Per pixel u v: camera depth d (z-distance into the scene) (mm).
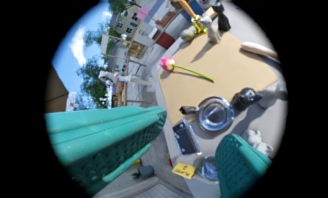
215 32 132
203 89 226
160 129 59
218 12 81
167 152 1375
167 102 364
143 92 2418
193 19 159
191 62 261
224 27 123
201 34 206
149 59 2301
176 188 1036
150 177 1633
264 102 72
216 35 143
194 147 223
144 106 2291
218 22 119
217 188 158
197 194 215
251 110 111
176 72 325
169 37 1209
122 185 1132
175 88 327
